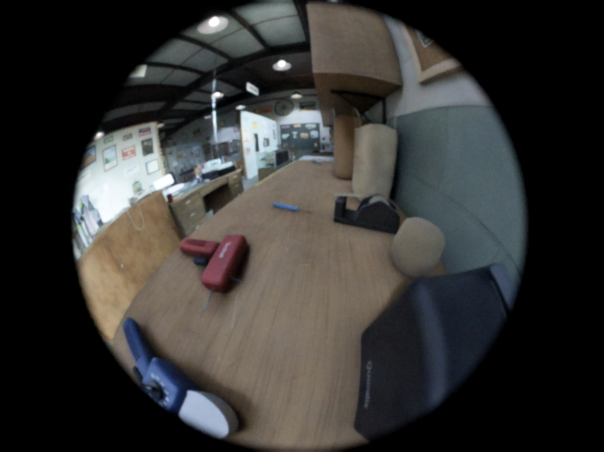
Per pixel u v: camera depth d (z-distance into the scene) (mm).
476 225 99
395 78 196
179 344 87
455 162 135
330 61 214
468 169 104
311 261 226
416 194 298
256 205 428
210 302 154
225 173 1860
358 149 382
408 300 56
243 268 214
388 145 295
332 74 252
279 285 188
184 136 7144
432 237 137
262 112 6178
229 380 70
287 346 115
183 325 113
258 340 119
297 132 6646
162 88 1406
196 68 1498
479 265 83
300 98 5525
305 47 1619
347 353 102
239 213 386
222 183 1812
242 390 63
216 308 148
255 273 206
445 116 115
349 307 153
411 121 247
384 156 315
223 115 6323
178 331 103
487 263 66
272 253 245
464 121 71
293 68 3144
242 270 210
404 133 305
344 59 200
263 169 3445
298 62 2698
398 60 140
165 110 2669
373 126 279
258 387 69
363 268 206
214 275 163
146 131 1398
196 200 1360
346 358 98
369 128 289
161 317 109
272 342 118
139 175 1654
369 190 382
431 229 147
